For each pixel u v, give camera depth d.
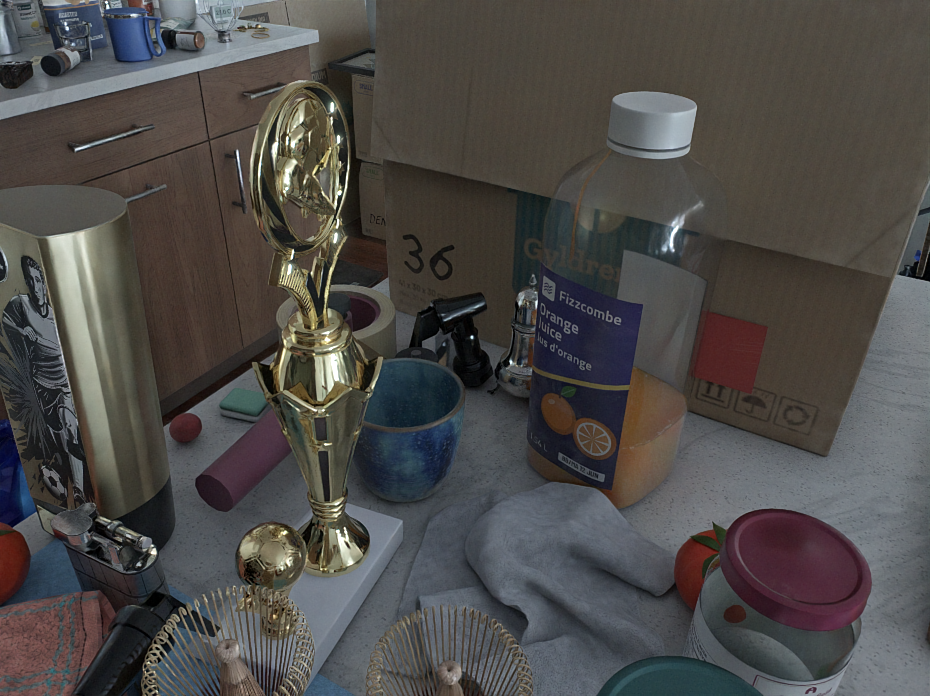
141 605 0.346
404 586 0.468
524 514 0.484
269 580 0.373
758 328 0.556
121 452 0.431
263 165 0.310
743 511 0.528
